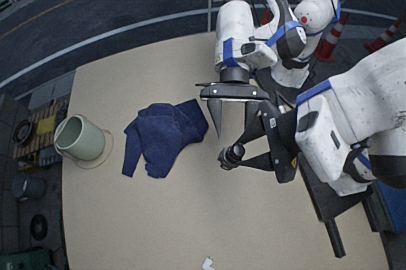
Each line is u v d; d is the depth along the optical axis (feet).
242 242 1.606
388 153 0.498
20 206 4.011
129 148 1.894
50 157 4.358
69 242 1.553
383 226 2.477
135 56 2.737
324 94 0.505
